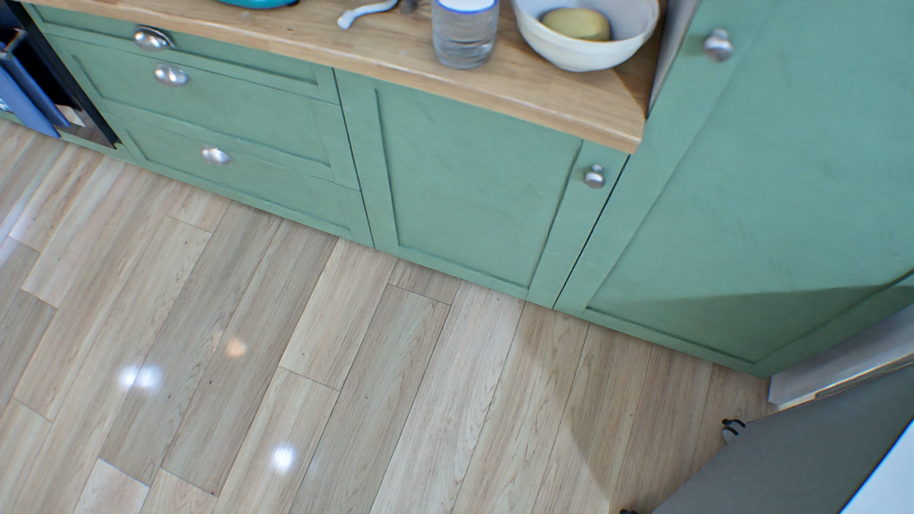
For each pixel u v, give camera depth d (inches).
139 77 44.38
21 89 45.80
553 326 61.08
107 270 63.39
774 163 27.97
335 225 56.80
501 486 53.78
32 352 58.58
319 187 50.25
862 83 21.34
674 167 31.15
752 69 23.51
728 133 27.58
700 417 56.57
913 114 21.28
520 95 29.15
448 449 55.39
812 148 25.89
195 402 56.88
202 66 39.13
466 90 29.70
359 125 39.17
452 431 56.19
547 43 26.86
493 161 37.92
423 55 30.35
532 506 52.90
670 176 32.45
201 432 55.51
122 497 52.10
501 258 50.43
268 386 57.91
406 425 56.41
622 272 44.74
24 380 57.04
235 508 52.27
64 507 51.14
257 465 54.26
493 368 59.07
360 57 30.33
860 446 27.21
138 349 59.22
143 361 58.64
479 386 58.23
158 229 65.85
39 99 49.30
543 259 47.01
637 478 53.95
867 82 21.17
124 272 63.30
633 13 29.31
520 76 29.74
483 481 54.00
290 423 56.26
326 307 61.82
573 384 58.32
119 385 57.34
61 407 55.92
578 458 54.95
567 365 59.20
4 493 51.24
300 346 59.85
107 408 56.15
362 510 52.62
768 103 24.77
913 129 21.93
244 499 52.71
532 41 27.72
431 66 29.99
